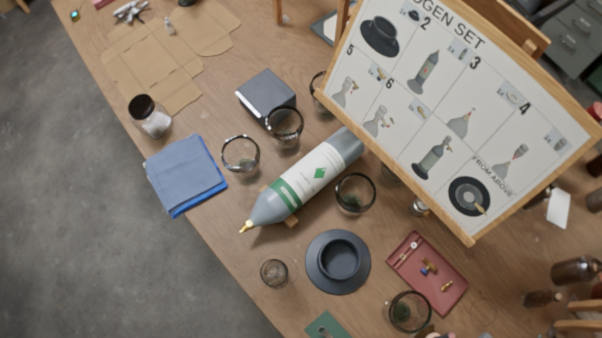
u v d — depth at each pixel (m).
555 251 0.808
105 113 1.977
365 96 0.659
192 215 0.845
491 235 0.829
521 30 0.467
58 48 2.207
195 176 0.869
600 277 0.752
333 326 0.746
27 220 1.705
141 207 1.756
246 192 0.870
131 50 1.047
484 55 0.462
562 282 0.737
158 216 1.739
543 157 0.456
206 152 0.897
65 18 1.132
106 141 1.903
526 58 0.417
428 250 0.813
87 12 1.137
